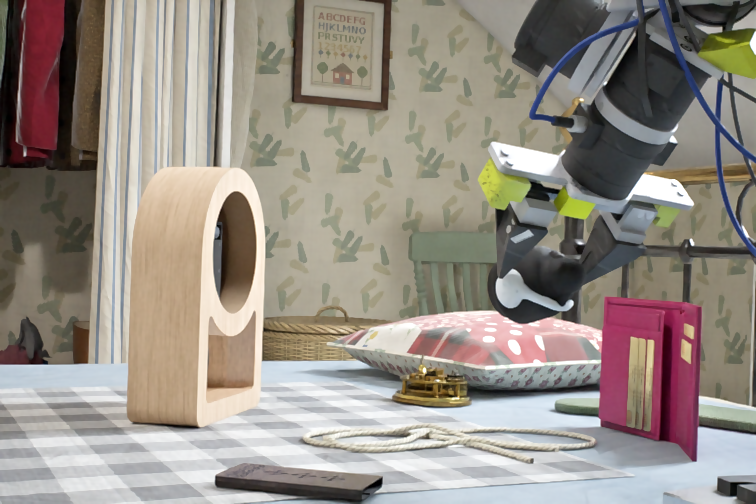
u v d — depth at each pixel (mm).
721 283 3318
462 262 3332
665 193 786
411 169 3351
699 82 695
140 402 1004
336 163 3248
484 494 770
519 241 757
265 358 2905
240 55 2663
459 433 978
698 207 3422
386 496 753
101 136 2362
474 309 3449
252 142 3140
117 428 983
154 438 943
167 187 1028
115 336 2353
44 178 2903
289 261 3192
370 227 3297
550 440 1006
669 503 719
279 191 3176
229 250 1139
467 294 3328
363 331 1477
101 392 1221
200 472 808
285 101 3180
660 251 1571
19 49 2535
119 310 2363
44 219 2905
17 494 719
